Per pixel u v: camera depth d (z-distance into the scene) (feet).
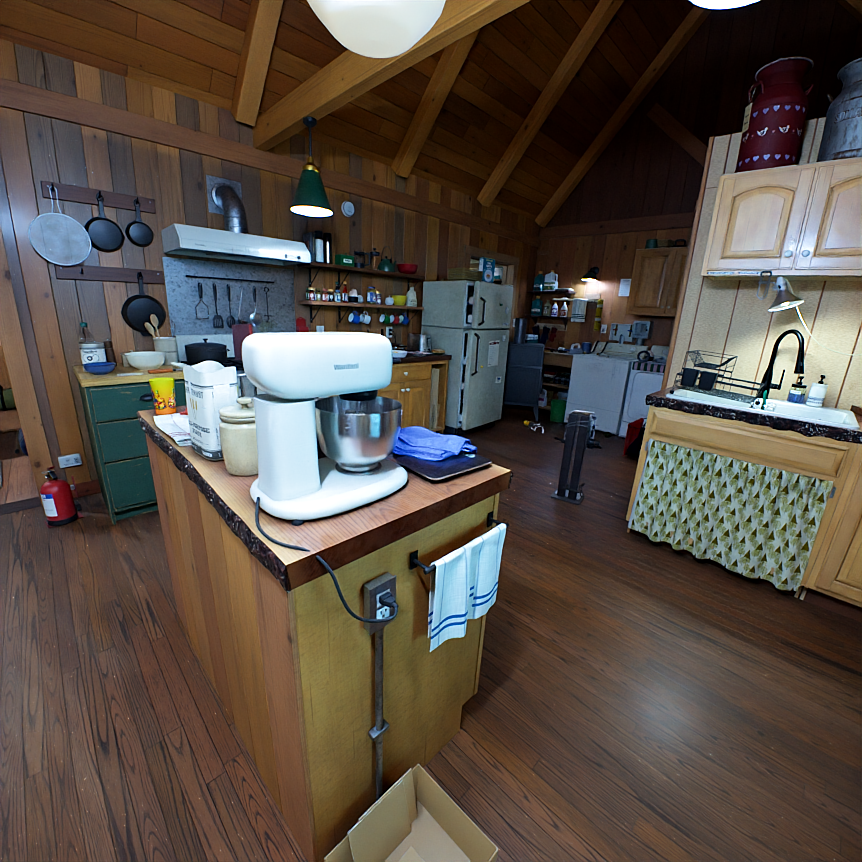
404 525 2.659
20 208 7.068
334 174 11.171
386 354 2.805
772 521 6.429
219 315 9.788
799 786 3.713
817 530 6.023
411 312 14.010
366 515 2.611
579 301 16.856
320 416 2.739
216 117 8.917
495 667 5.053
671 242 14.730
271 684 2.782
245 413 2.978
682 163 14.463
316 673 2.514
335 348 2.493
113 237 8.005
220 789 3.551
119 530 7.600
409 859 3.083
